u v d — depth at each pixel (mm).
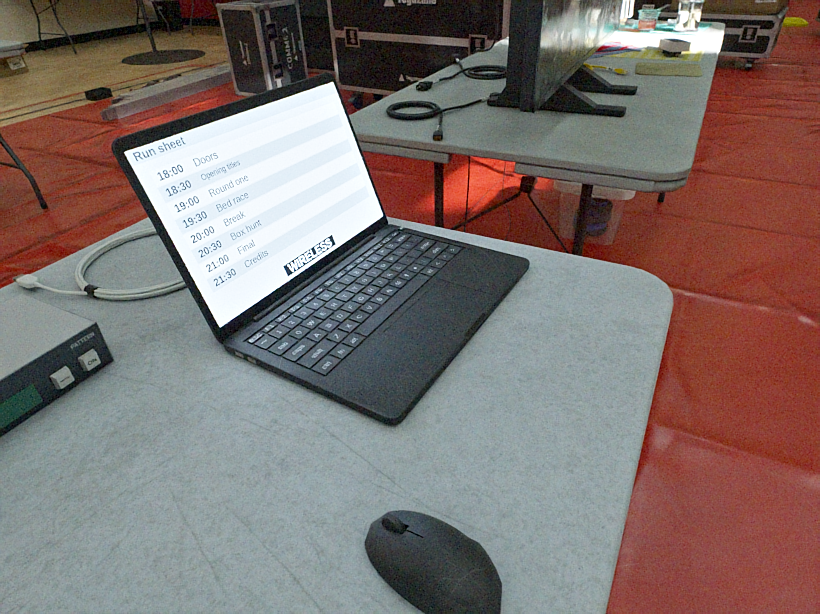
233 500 412
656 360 529
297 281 639
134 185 493
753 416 1426
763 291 1901
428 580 330
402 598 347
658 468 1299
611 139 1076
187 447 456
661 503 1221
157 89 4417
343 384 499
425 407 486
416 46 3509
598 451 439
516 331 573
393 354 532
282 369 519
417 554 340
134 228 811
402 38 3533
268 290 605
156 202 508
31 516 407
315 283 646
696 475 1280
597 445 444
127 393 514
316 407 490
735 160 2942
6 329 521
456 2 3227
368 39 3677
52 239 2421
